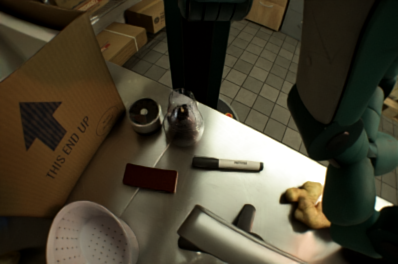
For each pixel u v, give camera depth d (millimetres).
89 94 309
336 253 296
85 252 289
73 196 343
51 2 776
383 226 55
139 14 1598
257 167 374
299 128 50
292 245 313
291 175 382
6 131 177
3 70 343
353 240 64
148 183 352
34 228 300
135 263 283
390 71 57
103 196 350
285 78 1722
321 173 383
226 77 1690
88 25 235
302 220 318
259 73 1731
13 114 179
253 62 1796
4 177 191
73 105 281
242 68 1750
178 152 401
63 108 261
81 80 276
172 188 349
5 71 347
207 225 185
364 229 61
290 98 54
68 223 271
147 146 404
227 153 402
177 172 367
